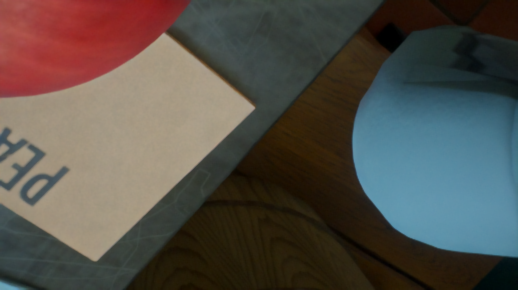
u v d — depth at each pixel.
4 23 0.153
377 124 0.077
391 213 0.078
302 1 0.252
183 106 0.255
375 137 0.077
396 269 0.960
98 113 0.249
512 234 0.072
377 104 0.077
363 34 0.832
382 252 0.932
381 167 0.077
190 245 0.749
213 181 0.272
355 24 0.260
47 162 0.252
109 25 0.162
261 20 0.252
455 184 0.072
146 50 0.244
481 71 0.074
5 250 0.264
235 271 0.721
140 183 0.263
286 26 0.255
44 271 0.271
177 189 0.270
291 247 0.764
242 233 0.761
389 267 0.949
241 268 0.725
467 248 0.077
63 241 0.265
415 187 0.075
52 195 0.257
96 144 0.253
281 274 0.725
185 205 0.273
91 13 0.158
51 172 0.253
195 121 0.258
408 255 0.943
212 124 0.260
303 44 0.259
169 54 0.246
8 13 0.152
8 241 0.263
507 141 0.069
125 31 0.165
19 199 0.255
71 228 0.264
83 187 0.258
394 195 0.076
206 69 0.252
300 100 0.822
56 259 0.270
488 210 0.071
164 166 0.262
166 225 0.275
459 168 0.072
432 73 0.075
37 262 0.269
